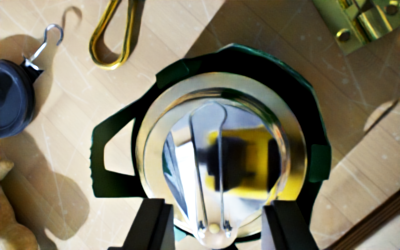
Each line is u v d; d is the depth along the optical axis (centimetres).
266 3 18.3
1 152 24.8
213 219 14.8
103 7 21.1
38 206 24.4
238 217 14.5
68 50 22.1
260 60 16.9
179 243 21.6
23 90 22.0
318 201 18.8
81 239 23.7
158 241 7.2
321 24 17.7
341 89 17.8
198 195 14.9
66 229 24.0
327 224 18.8
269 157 13.8
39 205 24.4
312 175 15.2
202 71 19.5
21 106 22.3
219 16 19.1
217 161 14.4
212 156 14.5
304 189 18.5
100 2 21.1
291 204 8.1
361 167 18.0
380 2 16.7
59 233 24.2
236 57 18.3
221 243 14.9
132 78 21.1
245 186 14.2
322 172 15.2
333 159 18.3
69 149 23.1
